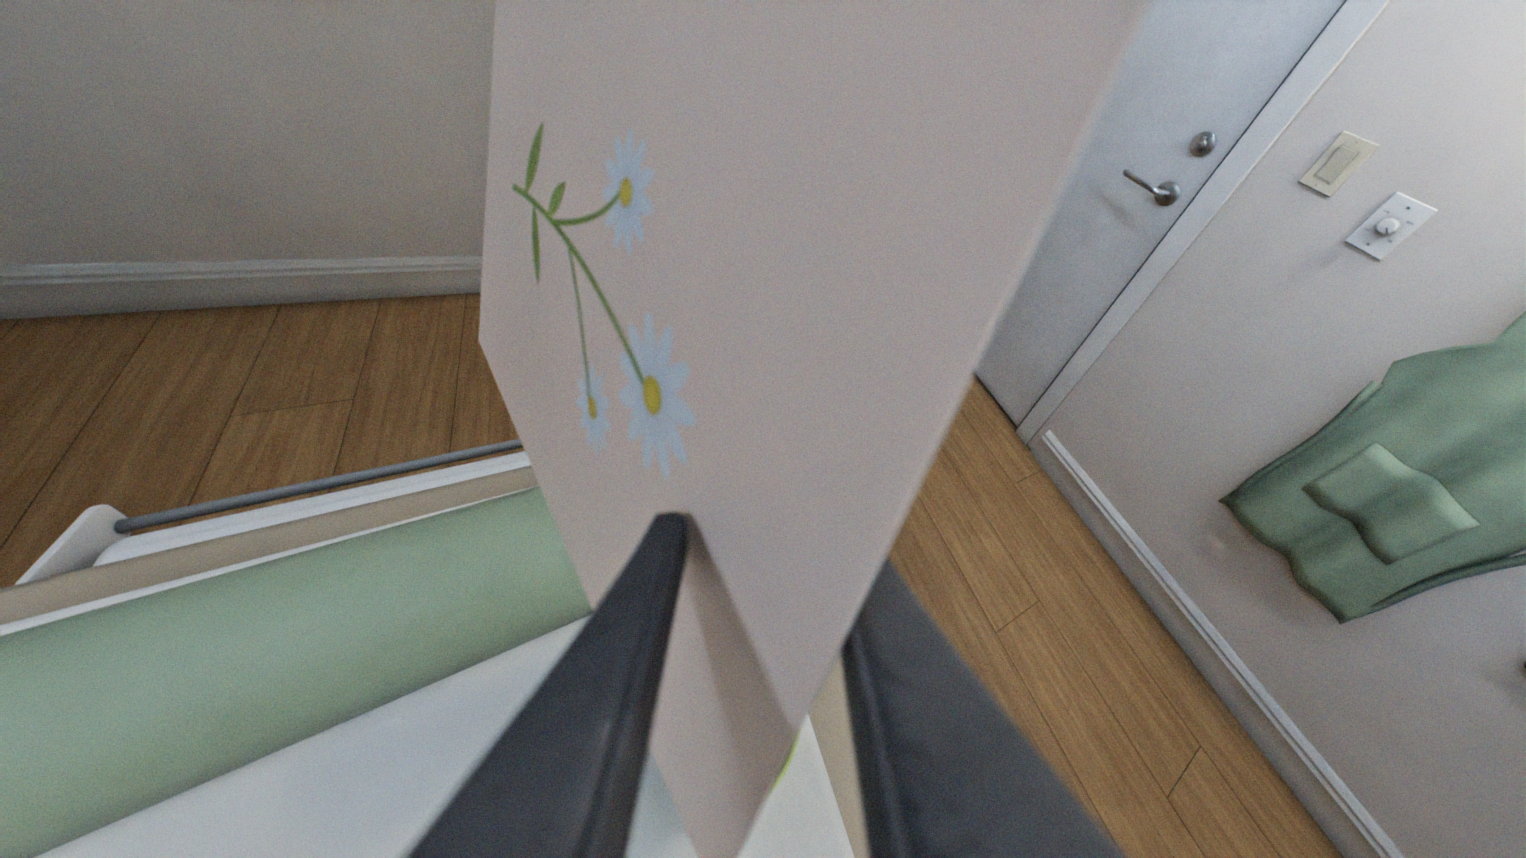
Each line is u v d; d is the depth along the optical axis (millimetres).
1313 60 944
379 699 337
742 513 70
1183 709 1189
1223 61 1086
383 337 1234
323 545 402
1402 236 876
